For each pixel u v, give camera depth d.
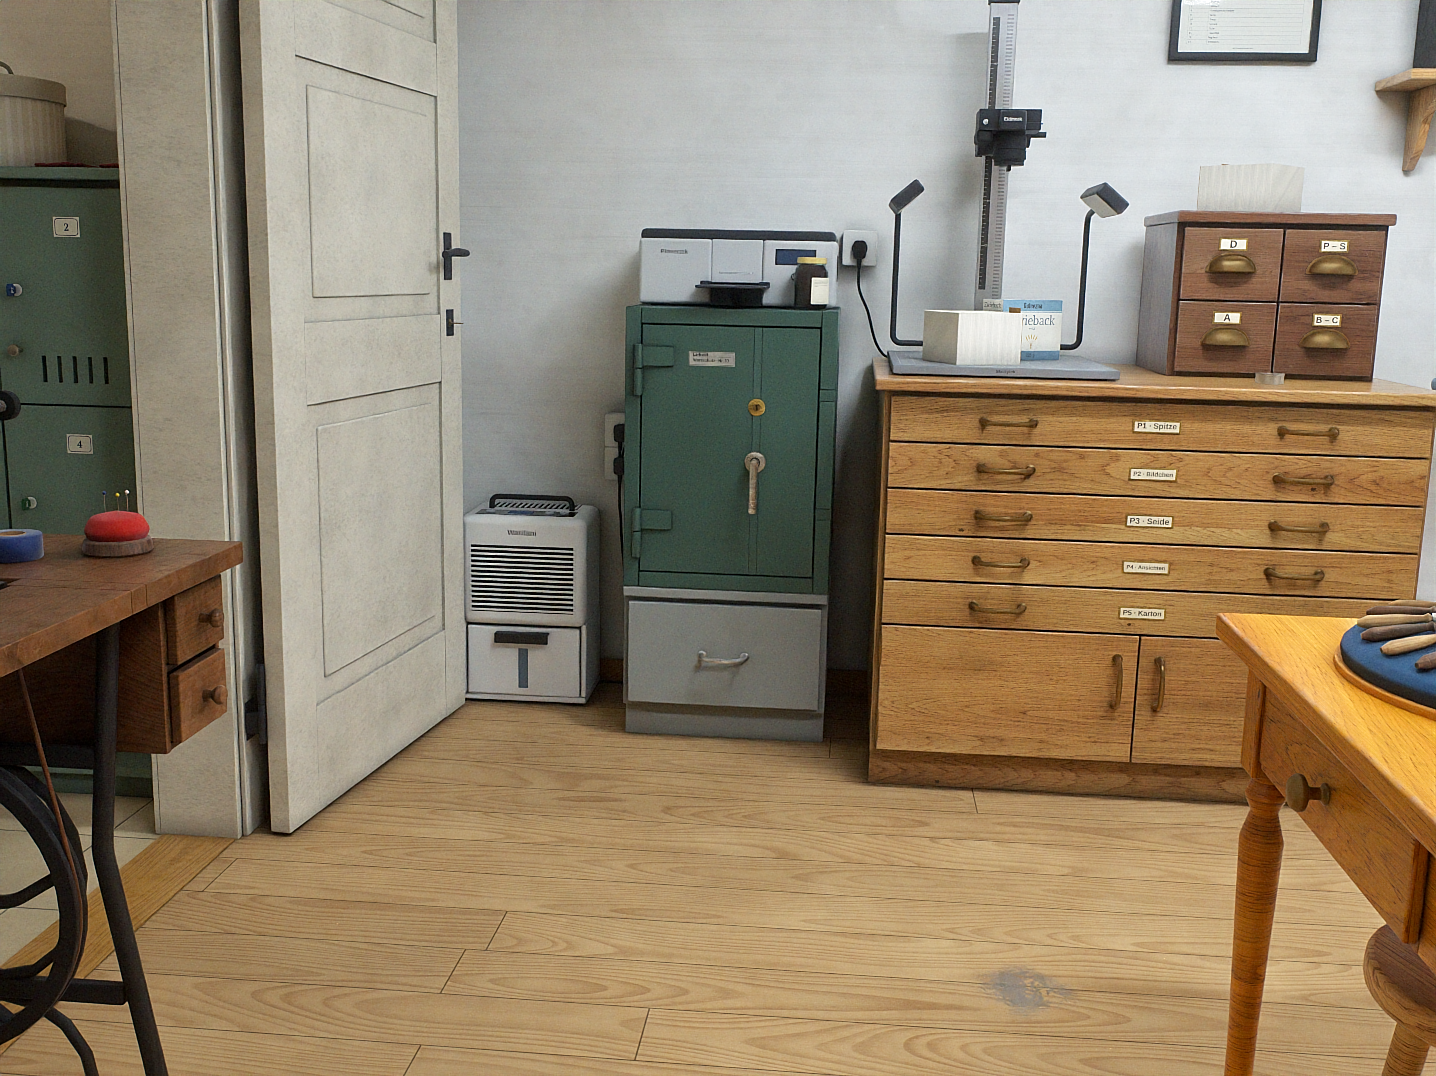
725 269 3.137
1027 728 2.894
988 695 2.889
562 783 2.952
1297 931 2.354
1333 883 2.545
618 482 3.531
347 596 2.816
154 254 2.444
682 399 3.080
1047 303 3.076
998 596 2.850
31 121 2.693
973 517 2.825
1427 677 1.229
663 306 3.108
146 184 2.423
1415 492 2.735
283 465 2.538
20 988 1.493
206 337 2.462
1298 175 3.085
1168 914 2.406
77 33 2.917
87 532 1.452
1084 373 2.818
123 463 2.662
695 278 3.145
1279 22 3.236
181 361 2.474
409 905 2.378
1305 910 2.433
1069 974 2.192
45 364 2.652
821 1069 1.917
